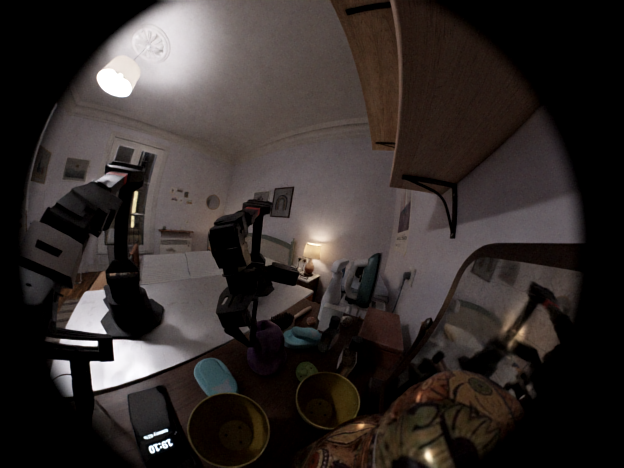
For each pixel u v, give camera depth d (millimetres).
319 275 1852
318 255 1703
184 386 108
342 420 93
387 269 1262
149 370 101
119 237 167
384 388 132
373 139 867
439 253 279
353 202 1648
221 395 96
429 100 67
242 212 270
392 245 1252
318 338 307
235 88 902
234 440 54
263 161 2505
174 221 2156
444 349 77
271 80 845
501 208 70
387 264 1345
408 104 88
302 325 395
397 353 205
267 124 1694
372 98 474
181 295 398
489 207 96
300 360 251
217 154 2559
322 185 1861
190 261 1403
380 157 1418
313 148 1918
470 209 150
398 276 731
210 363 155
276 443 64
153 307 261
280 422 101
